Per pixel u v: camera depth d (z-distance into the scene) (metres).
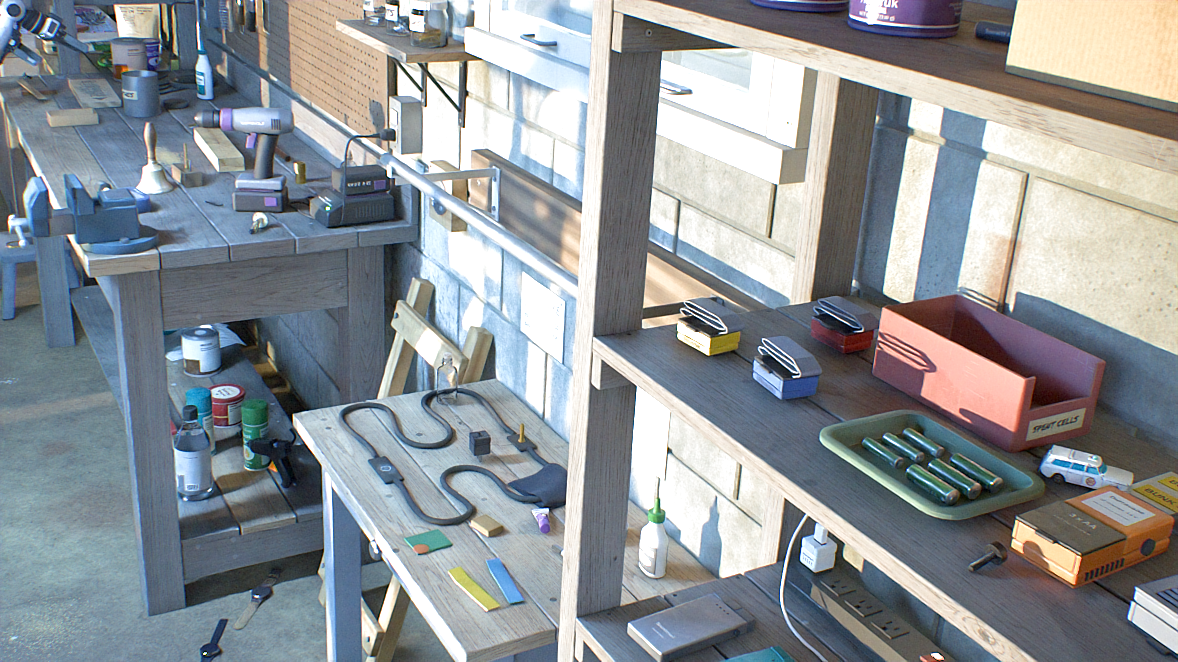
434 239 2.719
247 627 2.845
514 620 1.751
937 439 1.125
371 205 2.736
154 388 2.672
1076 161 1.209
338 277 2.796
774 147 1.540
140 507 2.754
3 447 3.566
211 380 3.662
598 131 1.252
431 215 2.618
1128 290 1.178
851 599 1.463
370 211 2.739
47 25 3.472
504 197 2.287
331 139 3.178
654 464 2.005
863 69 0.901
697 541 1.927
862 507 1.015
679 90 1.710
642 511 2.051
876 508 1.015
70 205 2.465
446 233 2.653
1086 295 1.221
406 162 2.803
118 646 2.756
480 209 2.308
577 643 1.471
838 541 1.619
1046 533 0.933
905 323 1.214
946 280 1.383
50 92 3.781
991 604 0.895
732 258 1.738
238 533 2.903
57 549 3.098
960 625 0.893
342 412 2.308
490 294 2.493
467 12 2.404
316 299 2.789
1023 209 1.282
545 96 2.165
